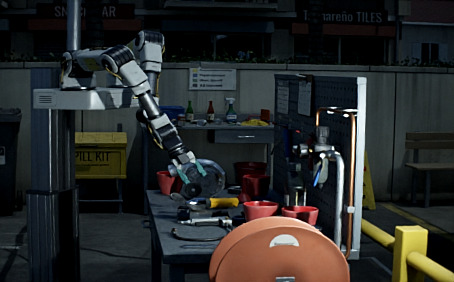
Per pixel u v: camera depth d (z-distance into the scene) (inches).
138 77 101.98
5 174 265.09
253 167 281.45
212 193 123.86
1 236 234.44
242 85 296.22
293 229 77.21
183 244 91.51
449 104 307.05
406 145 301.91
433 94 305.78
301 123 114.19
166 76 292.42
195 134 296.07
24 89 286.54
